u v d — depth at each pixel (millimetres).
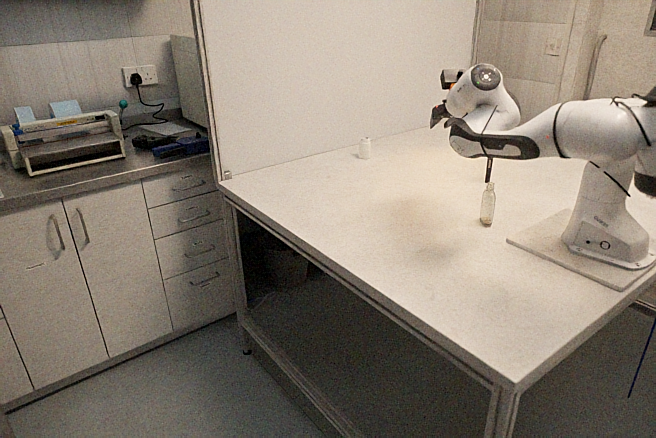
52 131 1815
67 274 1767
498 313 1033
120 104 1854
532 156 968
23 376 1796
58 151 1730
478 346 940
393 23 2050
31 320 1744
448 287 1125
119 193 1783
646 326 2269
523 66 2625
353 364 2079
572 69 2408
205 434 1767
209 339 2247
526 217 1453
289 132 1920
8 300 1672
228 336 2263
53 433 1785
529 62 2591
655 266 1190
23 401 1896
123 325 1981
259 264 2849
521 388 906
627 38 2310
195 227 2034
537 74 2575
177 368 2079
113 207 1787
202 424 1808
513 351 925
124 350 2025
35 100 2039
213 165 1757
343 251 1288
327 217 1481
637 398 1879
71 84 2102
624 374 1995
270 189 1697
